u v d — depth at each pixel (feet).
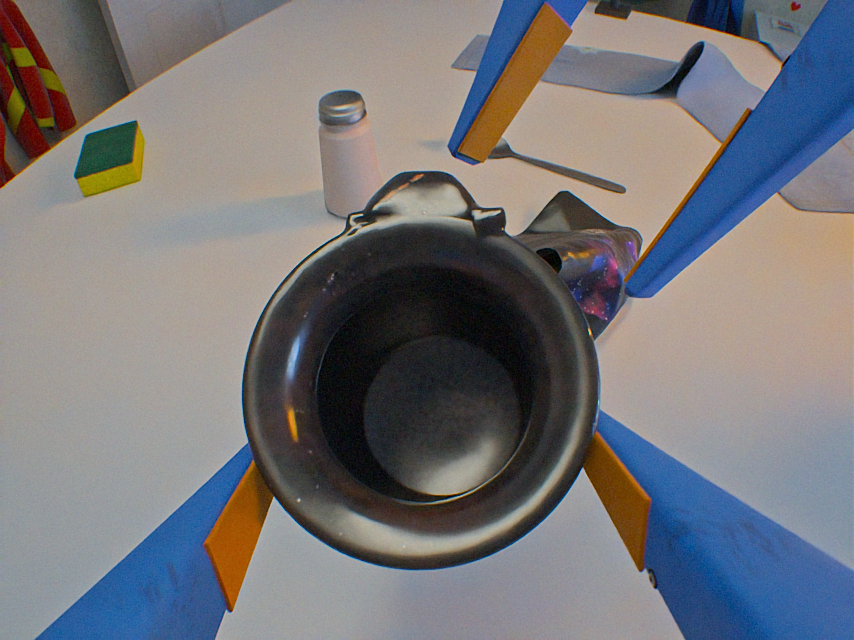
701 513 0.256
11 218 1.695
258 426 0.389
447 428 0.662
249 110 2.067
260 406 0.394
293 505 0.370
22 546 0.927
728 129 1.889
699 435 1.071
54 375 1.219
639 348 1.227
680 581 0.244
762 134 0.302
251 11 5.288
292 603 0.883
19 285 1.449
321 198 1.638
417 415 0.670
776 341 1.225
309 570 0.922
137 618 0.216
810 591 0.184
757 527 0.234
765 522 0.237
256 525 0.365
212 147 1.887
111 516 0.983
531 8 0.403
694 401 1.126
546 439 0.374
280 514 0.993
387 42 2.489
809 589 0.185
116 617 0.215
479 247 0.412
